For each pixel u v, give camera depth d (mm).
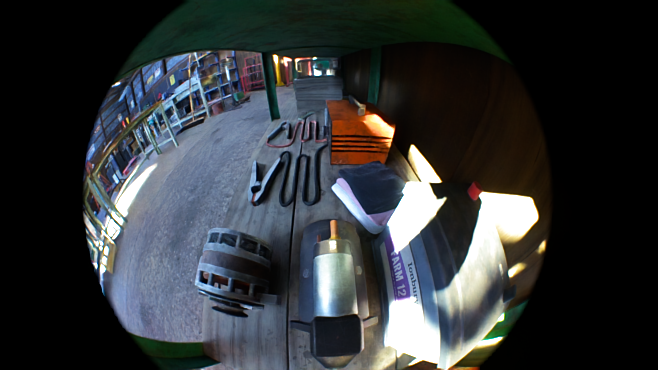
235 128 1405
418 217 149
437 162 376
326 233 226
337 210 388
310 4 83
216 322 188
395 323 157
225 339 163
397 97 546
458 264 90
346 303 121
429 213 139
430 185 168
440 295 87
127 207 674
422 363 157
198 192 760
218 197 725
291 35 268
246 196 429
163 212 650
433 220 133
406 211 181
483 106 135
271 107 803
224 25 85
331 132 407
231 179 819
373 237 332
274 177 481
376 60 566
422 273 130
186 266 448
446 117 288
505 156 111
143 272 335
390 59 480
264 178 442
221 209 669
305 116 834
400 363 120
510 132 77
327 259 154
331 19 150
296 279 275
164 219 612
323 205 400
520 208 73
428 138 404
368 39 289
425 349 67
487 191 181
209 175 866
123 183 1123
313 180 465
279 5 75
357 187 367
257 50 400
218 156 1024
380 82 675
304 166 513
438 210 135
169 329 194
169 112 3389
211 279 149
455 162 292
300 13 116
